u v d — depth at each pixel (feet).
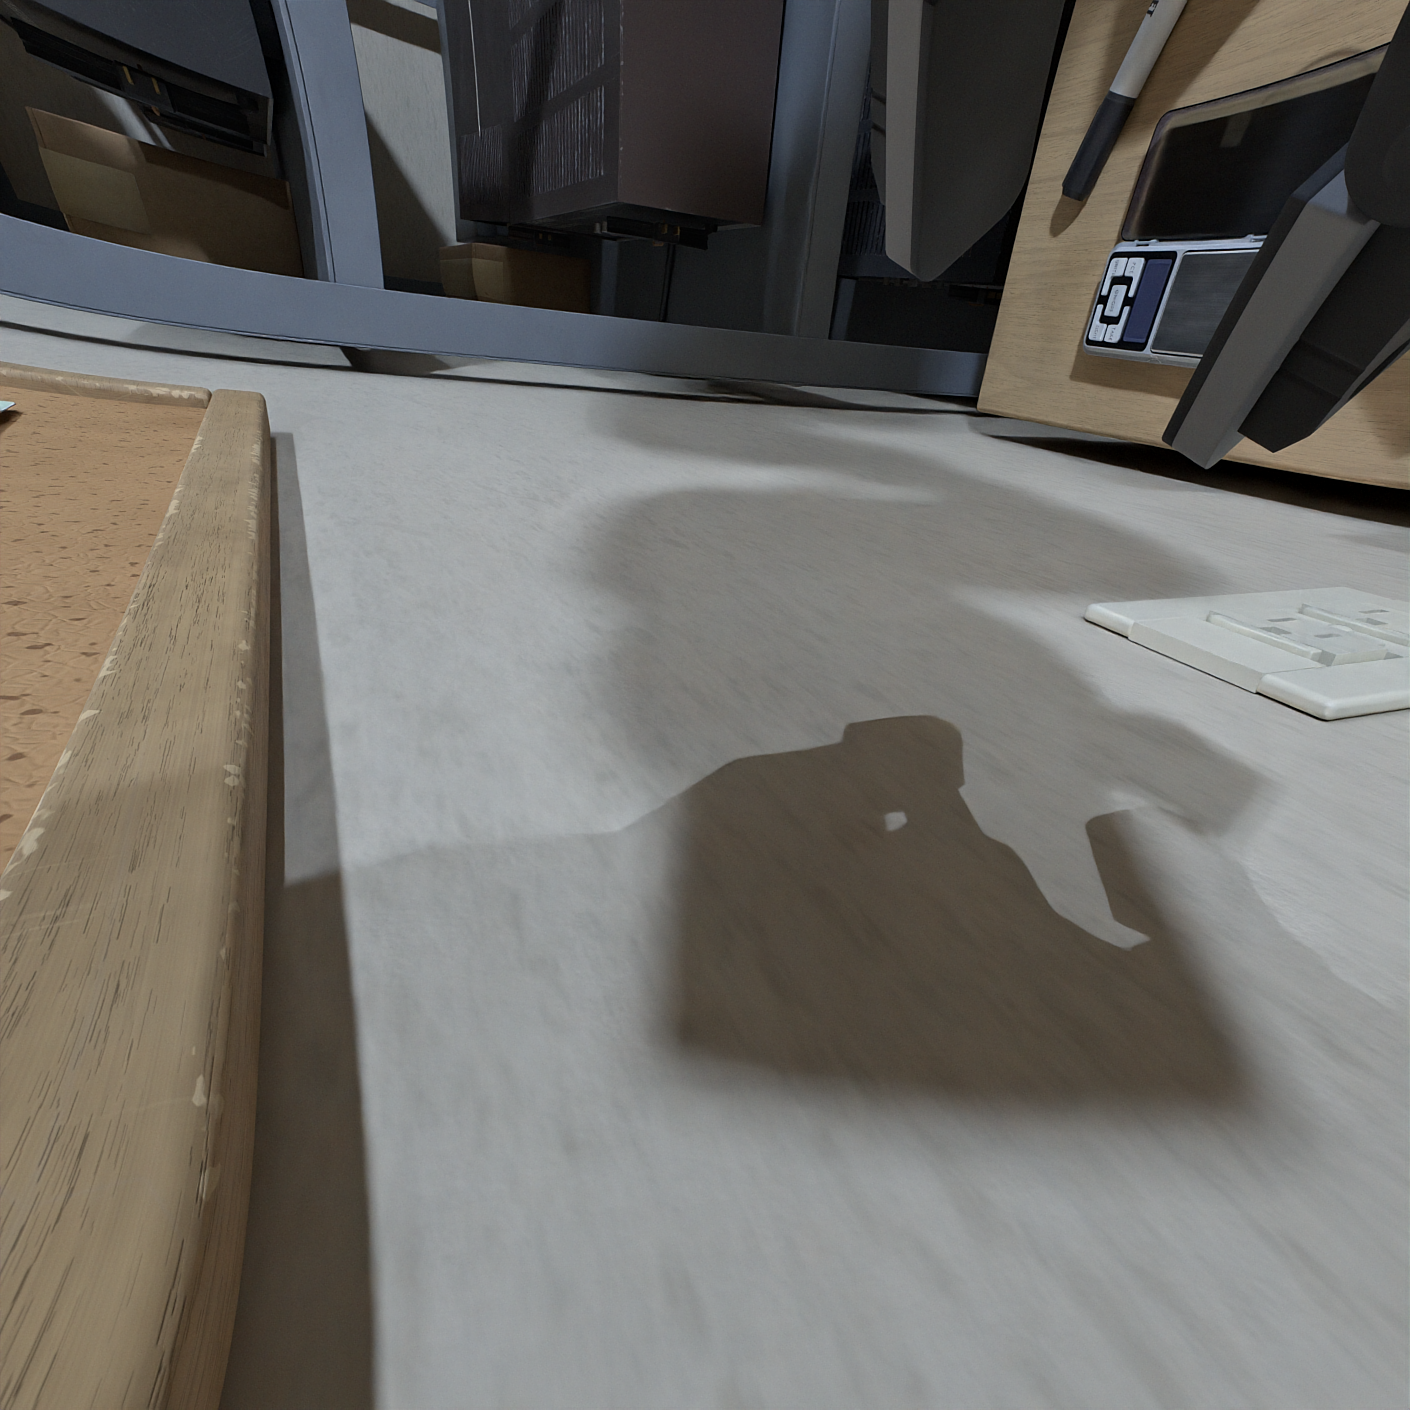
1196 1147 0.279
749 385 3.076
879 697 0.588
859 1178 0.255
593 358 2.201
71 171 2.947
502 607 0.675
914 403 3.059
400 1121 0.257
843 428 2.115
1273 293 0.284
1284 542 1.254
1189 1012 0.335
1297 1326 0.237
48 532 0.593
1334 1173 0.279
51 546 0.569
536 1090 0.270
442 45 4.776
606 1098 0.270
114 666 0.380
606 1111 0.266
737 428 1.902
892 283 3.944
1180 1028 0.326
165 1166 0.179
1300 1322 0.238
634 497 1.115
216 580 0.490
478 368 2.509
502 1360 0.205
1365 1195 0.274
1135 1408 0.214
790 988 0.322
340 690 0.512
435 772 0.437
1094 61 1.840
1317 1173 0.278
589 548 0.864
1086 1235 0.248
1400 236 0.265
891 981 0.331
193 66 1.848
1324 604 0.841
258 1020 0.267
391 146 5.205
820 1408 0.203
